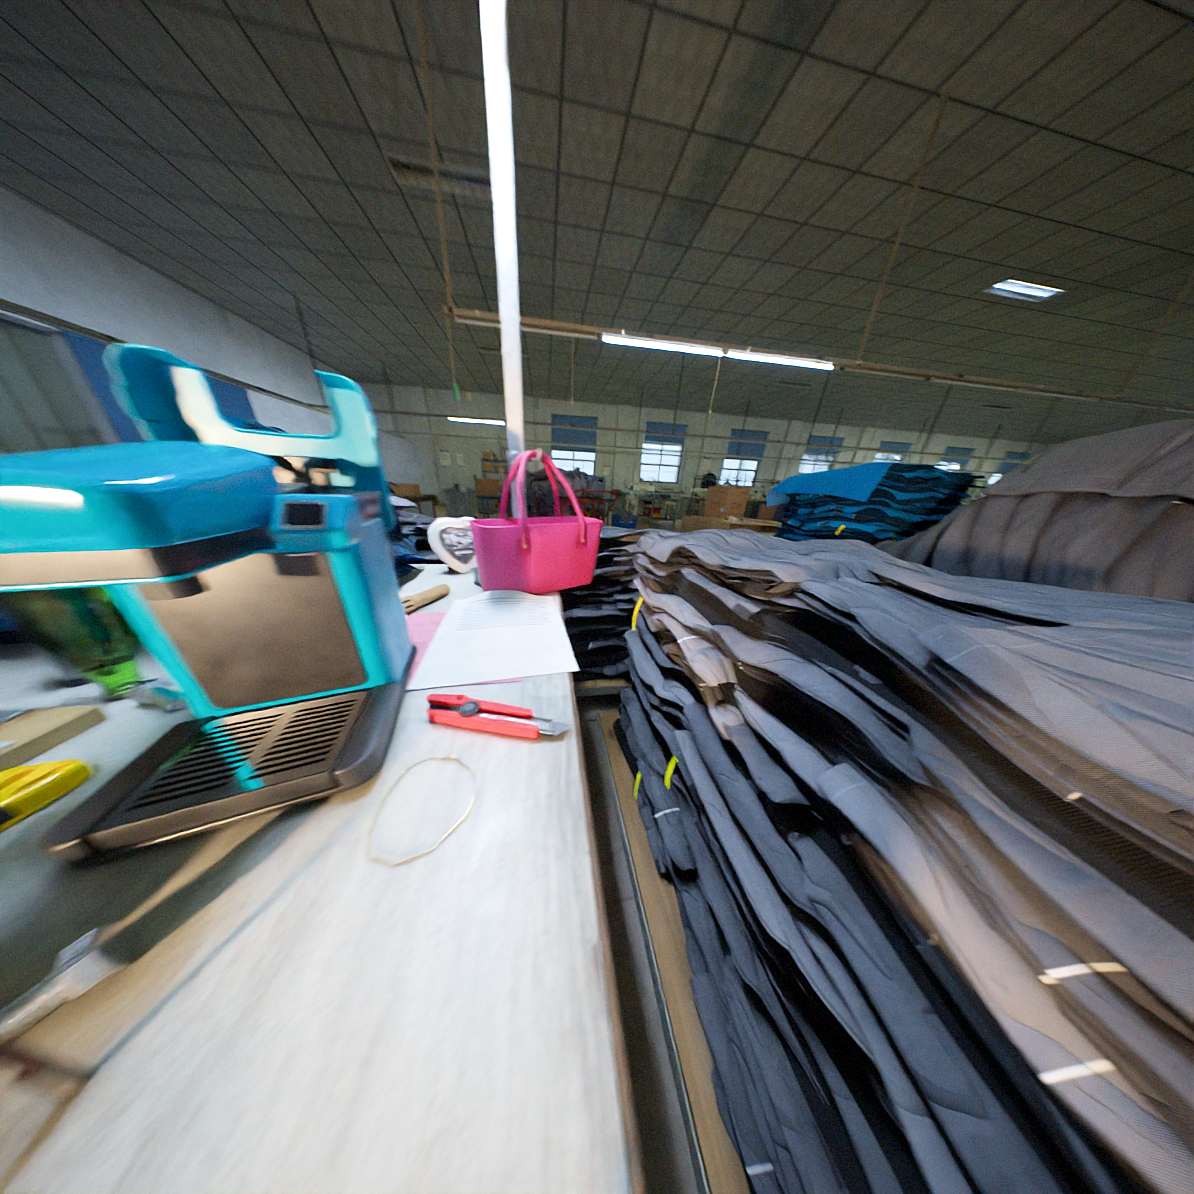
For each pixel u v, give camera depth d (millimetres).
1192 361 5883
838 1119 266
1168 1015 122
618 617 1110
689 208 3181
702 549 461
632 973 566
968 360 6256
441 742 268
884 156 2619
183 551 148
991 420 10584
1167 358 5812
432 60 2148
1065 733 135
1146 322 4742
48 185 3250
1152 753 119
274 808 202
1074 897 135
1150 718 127
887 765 203
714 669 406
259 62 2200
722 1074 363
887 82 2155
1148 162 2575
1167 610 223
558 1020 131
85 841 168
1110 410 8965
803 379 7663
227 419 1278
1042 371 6607
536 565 597
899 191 2909
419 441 10214
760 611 357
